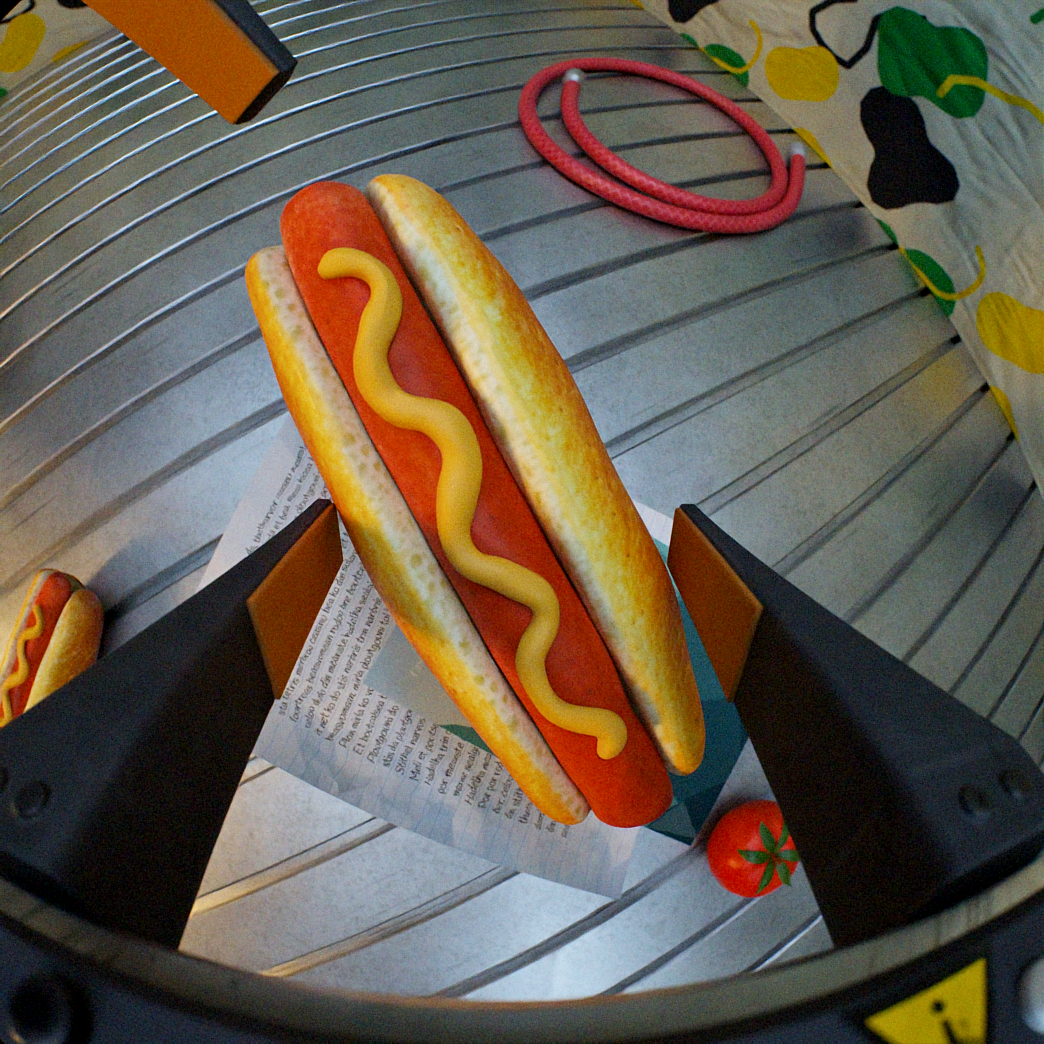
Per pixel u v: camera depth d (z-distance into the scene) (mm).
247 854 227
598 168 359
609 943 245
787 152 413
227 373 280
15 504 238
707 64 438
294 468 275
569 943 242
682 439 315
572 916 246
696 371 328
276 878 231
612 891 236
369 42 369
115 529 250
